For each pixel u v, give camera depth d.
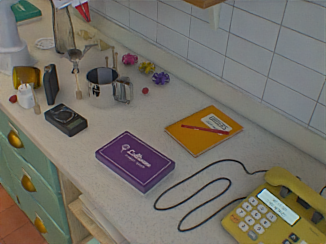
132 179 0.900
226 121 1.132
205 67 1.219
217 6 1.051
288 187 0.850
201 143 1.052
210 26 1.105
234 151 1.049
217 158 1.025
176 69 1.317
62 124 1.072
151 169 0.927
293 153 1.052
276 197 0.853
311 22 0.887
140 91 1.258
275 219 0.818
